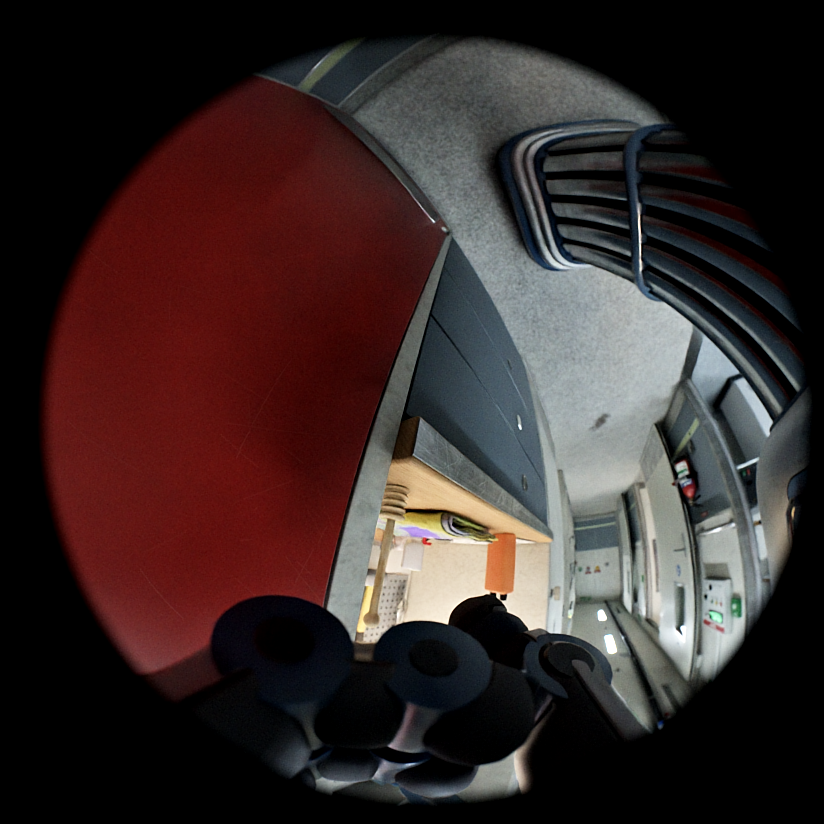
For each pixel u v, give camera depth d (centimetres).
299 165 9.9
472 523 26.5
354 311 12.8
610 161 11.6
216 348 5.9
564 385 114.7
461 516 24.3
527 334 93.4
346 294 12.5
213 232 5.3
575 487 254.3
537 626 40.7
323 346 10.3
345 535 9.0
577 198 25.9
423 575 71.9
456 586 62.5
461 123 28.9
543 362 104.8
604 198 19.4
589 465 195.4
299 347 9.1
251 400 6.9
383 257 17.4
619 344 83.0
